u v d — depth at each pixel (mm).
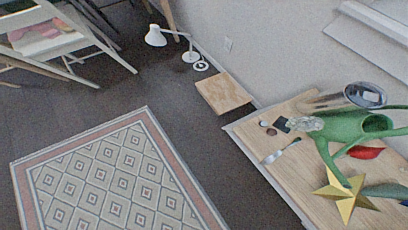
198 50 1200
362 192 306
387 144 386
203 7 696
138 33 1286
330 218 312
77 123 956
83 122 958
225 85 884
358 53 296
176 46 1220
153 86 1064
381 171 348
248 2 452
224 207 762
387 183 338
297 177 345
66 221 740
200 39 1018
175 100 1017
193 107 994
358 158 338
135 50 1207
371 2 242
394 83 287
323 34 335
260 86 753
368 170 349
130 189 795
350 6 252
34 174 830
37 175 828
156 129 929
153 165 843
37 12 510
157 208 759
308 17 337
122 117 970
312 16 329
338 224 308
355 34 280
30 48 652
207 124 944
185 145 892
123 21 1352
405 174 345
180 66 1135
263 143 377
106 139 906
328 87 419
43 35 674
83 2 1473
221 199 777
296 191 333
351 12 255
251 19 490
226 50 790
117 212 754
